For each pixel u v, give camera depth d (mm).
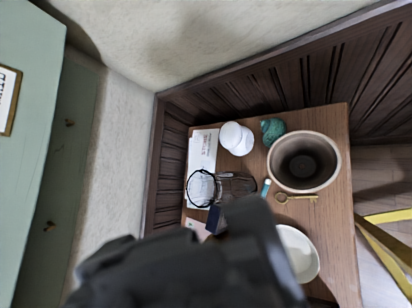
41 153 219
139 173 445
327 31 245
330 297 312
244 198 72
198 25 261
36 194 215
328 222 325
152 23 264
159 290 56
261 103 482
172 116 537
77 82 322
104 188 370
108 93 380
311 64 315
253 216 65
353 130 663
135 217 433
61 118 301
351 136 744
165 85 441
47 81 225
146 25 268
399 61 303
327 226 325
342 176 322
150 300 57
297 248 347
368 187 832
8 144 198
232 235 68
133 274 56
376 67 320
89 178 346
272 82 376
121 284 57
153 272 56
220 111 563
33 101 214
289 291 70
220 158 492
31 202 211
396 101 435
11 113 199
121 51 329
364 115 525
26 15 214
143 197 447
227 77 359
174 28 269
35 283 277
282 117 403
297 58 293
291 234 357
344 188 318
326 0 220
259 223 65
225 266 50
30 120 212
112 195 385
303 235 331
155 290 56
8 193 197
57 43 236
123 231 406
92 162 351
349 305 298
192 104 524
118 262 73
